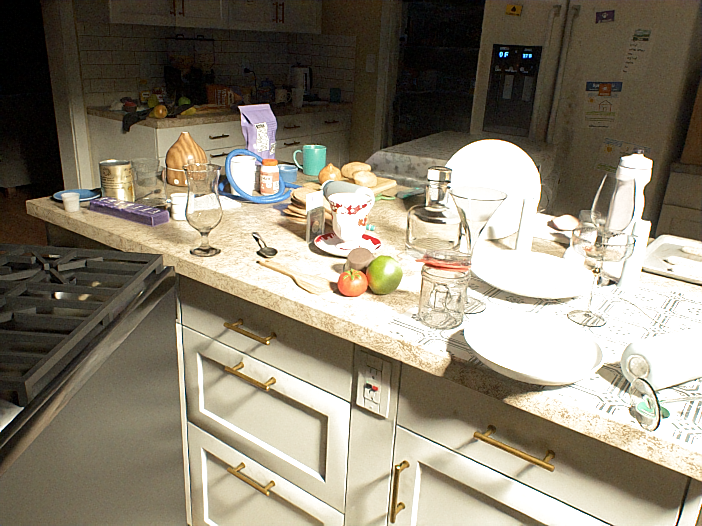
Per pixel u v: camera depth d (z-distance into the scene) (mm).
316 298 1148
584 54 2672
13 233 4123
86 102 3453
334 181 1753
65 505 854
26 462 748
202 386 1457
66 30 3258
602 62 2638
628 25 2544
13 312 934
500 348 976
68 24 3259
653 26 2492
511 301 1179
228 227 1529
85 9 3233
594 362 916
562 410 865
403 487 1133
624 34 2561
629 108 2621
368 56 4231
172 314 1235
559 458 922
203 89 4088
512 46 2844
